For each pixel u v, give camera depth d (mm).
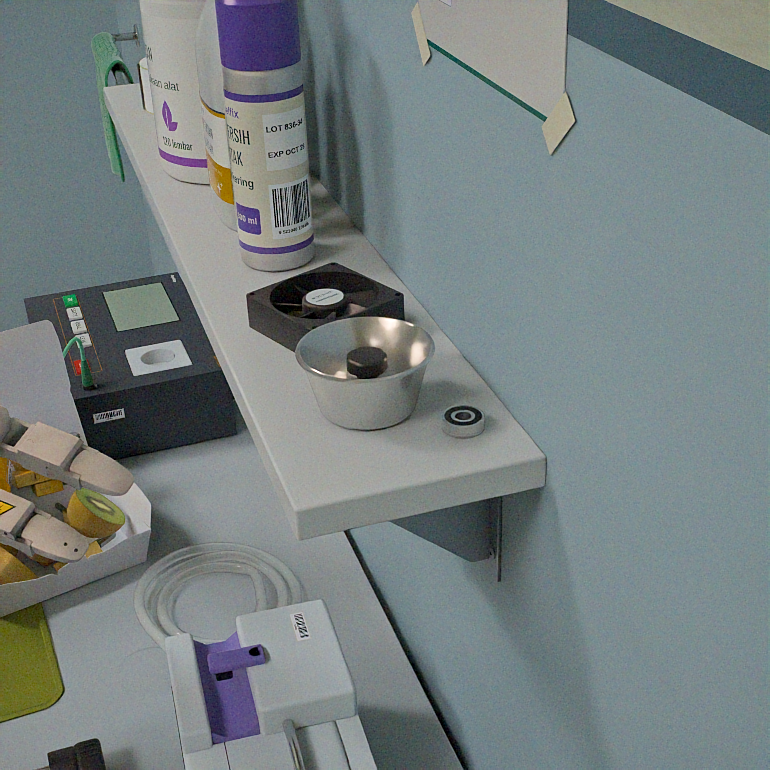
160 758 983
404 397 715
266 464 724
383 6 831
